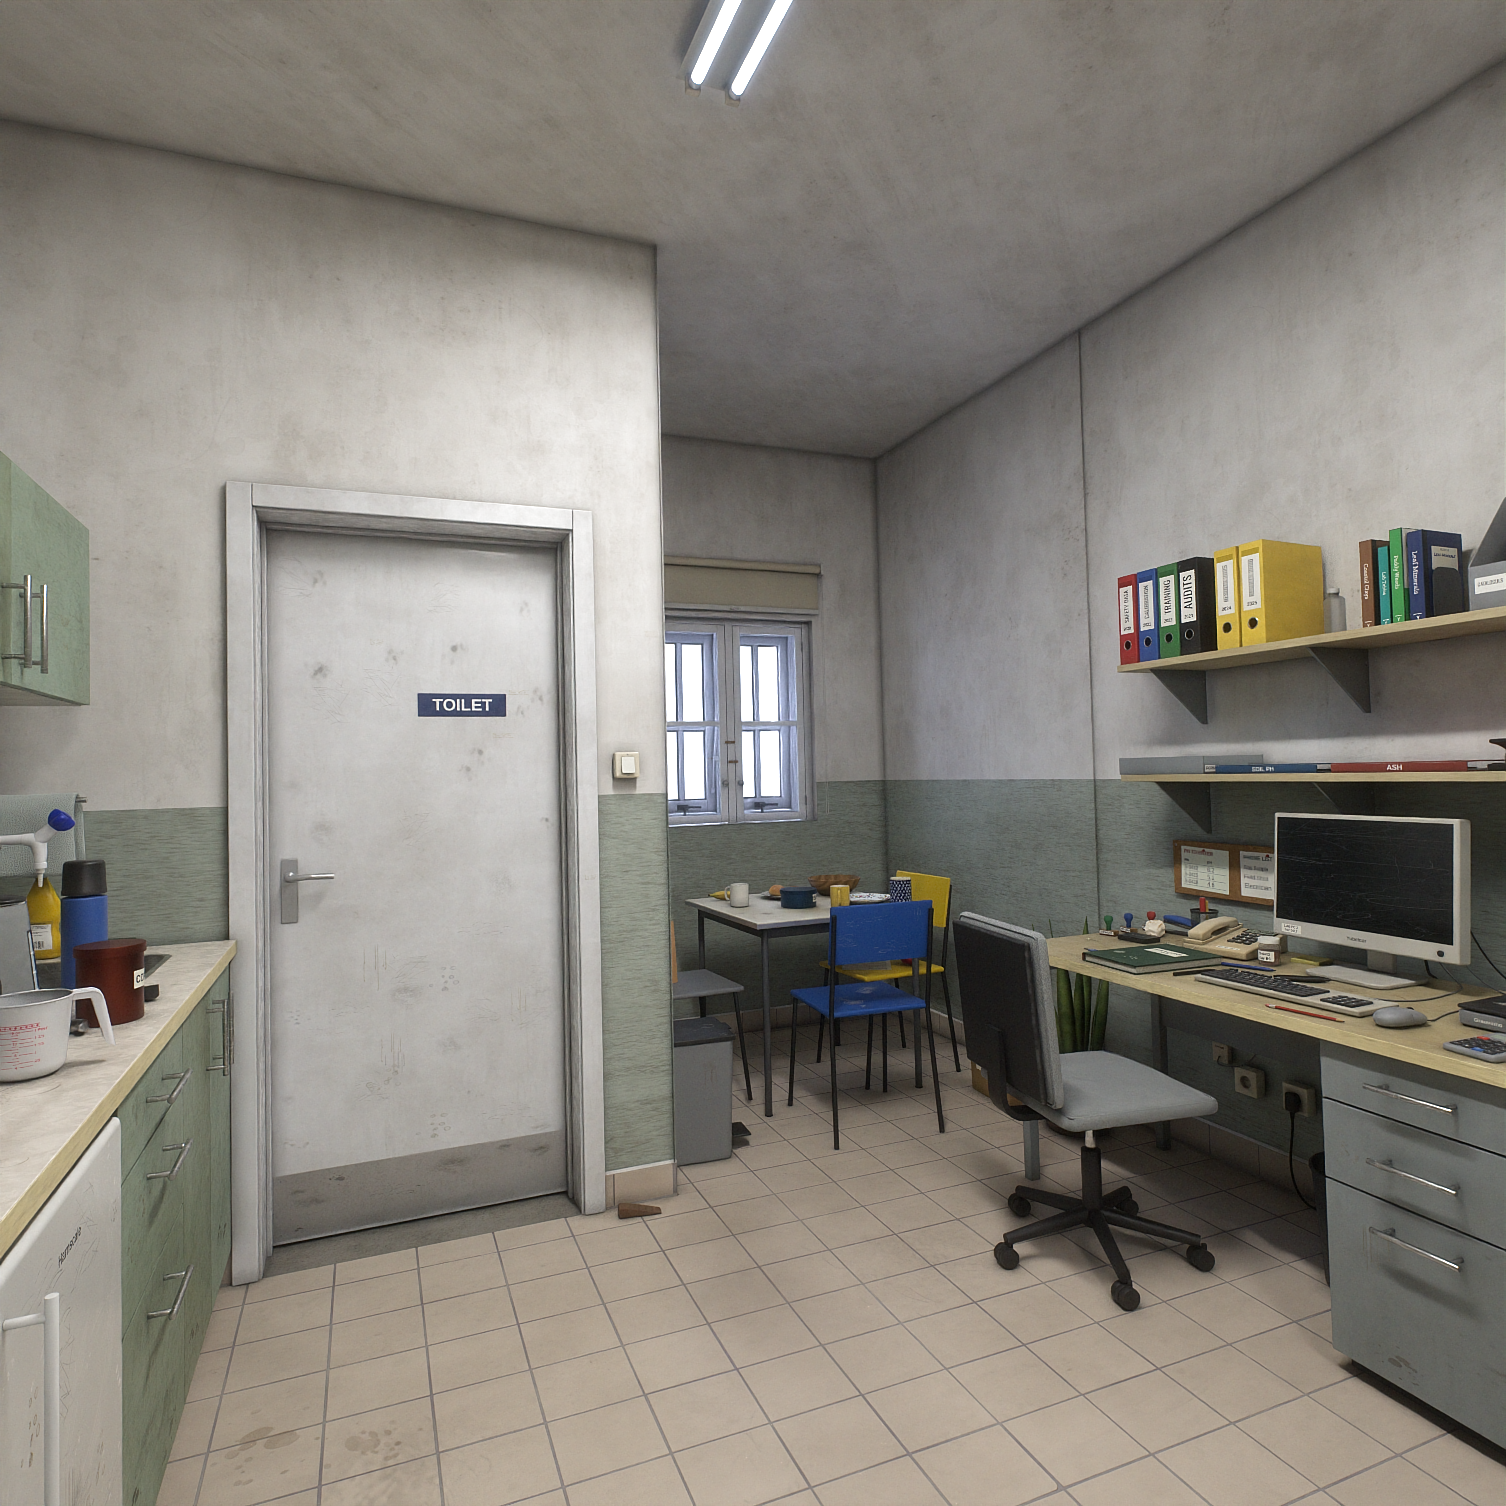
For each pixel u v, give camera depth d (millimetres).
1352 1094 1970
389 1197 2762
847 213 2866
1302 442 2801
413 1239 2684
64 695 2031
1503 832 2316
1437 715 2456
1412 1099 1815
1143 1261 2471
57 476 2392
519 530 2828
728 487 4815
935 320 3564
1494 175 2318
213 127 2425
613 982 2883
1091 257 3148
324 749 2741
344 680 2768
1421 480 2486
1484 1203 1738
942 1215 2751
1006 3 2091
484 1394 2001
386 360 2700
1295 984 2284
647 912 2931
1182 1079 3242
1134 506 3416
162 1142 1664
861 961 3350
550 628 3001
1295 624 2660
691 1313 2282
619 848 2905
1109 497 3530
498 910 2909
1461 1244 1776
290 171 2606
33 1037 1310
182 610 2486
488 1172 2869
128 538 2445
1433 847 2246
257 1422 1930
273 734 2692
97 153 2451
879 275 3230
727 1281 2422
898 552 4933
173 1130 1757
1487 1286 1735
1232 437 3026
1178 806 3245
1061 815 3794
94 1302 1203
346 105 2357
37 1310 999
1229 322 3032
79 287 2425
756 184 2714
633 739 2934
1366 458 2622
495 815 2916
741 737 4859
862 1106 3656
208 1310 2104
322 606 2753
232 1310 2344
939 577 4583
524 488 2835
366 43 2161
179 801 2467
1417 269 2490
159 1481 1611
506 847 2925
